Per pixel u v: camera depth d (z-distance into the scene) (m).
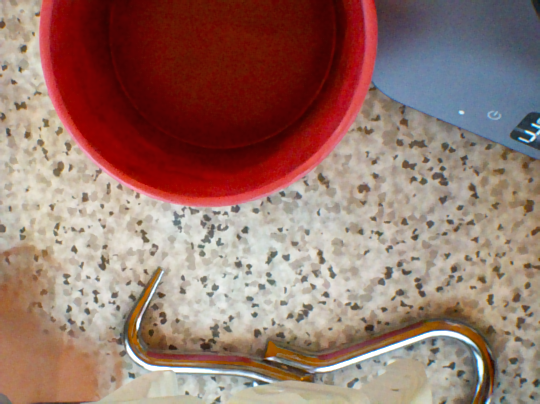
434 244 0.337
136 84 0.331
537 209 0.331
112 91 0.312
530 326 0.340
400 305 0.343
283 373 0.343
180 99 0.330
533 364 0.343
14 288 0.354
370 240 0.339
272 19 0.322
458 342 0.344
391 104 0.328
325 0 0.319
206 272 0.346
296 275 0.344
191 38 0.325
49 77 0.239
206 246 0.344
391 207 0.335
